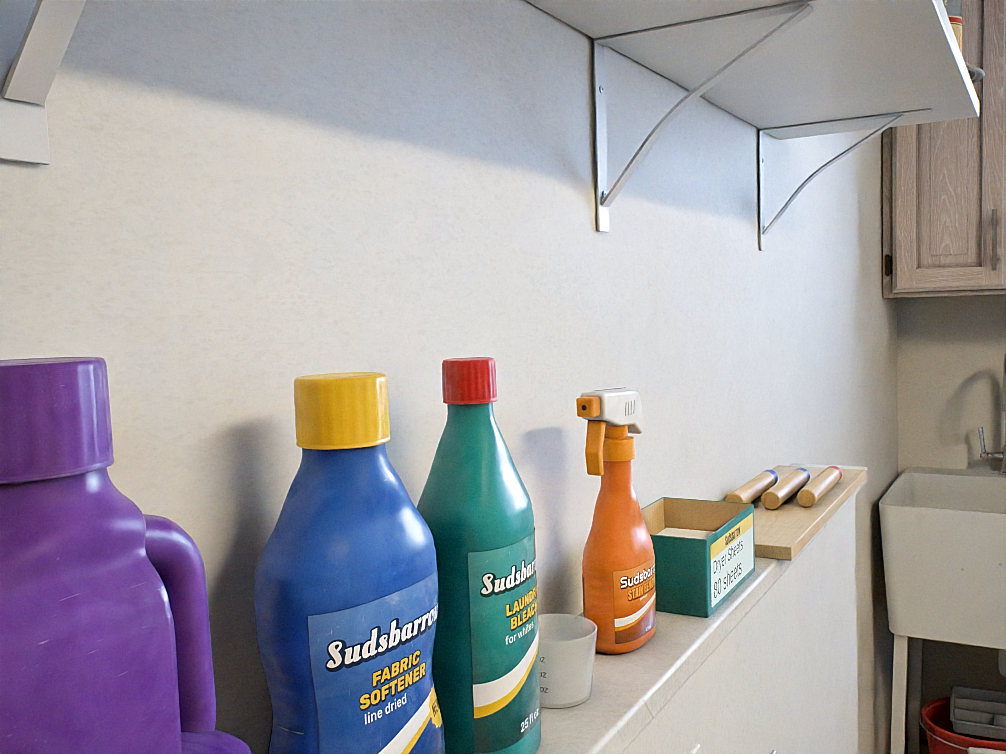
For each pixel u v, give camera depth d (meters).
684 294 1.194
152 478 0.482
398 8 0.662
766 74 1.120
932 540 2.368
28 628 0.308
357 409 0.486
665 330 1.135
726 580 0.946
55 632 0.314
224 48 0.522
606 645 0.809
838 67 1.100
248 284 0.539
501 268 0.790
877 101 1.306
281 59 0.561
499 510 0.593
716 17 0.879
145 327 0.477
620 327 1.014
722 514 1.055
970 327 2.827
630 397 0.831
